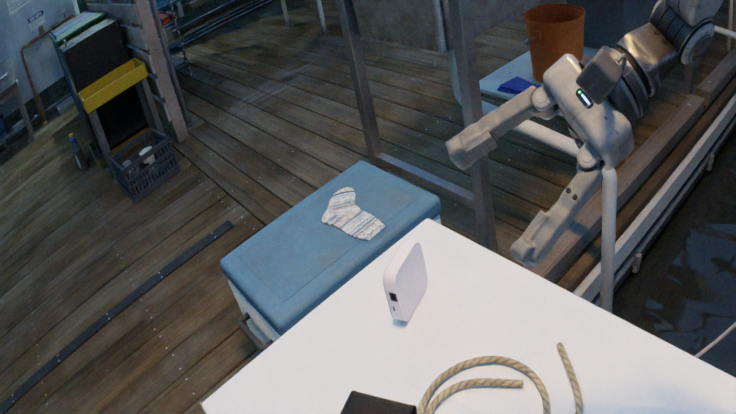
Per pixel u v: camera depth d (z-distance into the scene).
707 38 0.420
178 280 2.035
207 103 3.536
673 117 2.332
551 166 2.279
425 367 0.778
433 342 0.812
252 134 2.972
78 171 3.153
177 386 1.604
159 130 2.997
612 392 0.702
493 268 0.918
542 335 0.795
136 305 1.947
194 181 2.663
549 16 2.148
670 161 2.209
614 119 0.421
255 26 4.975
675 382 0.696
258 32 4.757
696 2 0.382
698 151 2.329
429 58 3.417
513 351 0.780
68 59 2.674
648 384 0.701
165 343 1.764
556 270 1.748
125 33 3.030
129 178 2.659
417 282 0.863
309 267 1.343
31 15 3.959
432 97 2.958
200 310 1.880
